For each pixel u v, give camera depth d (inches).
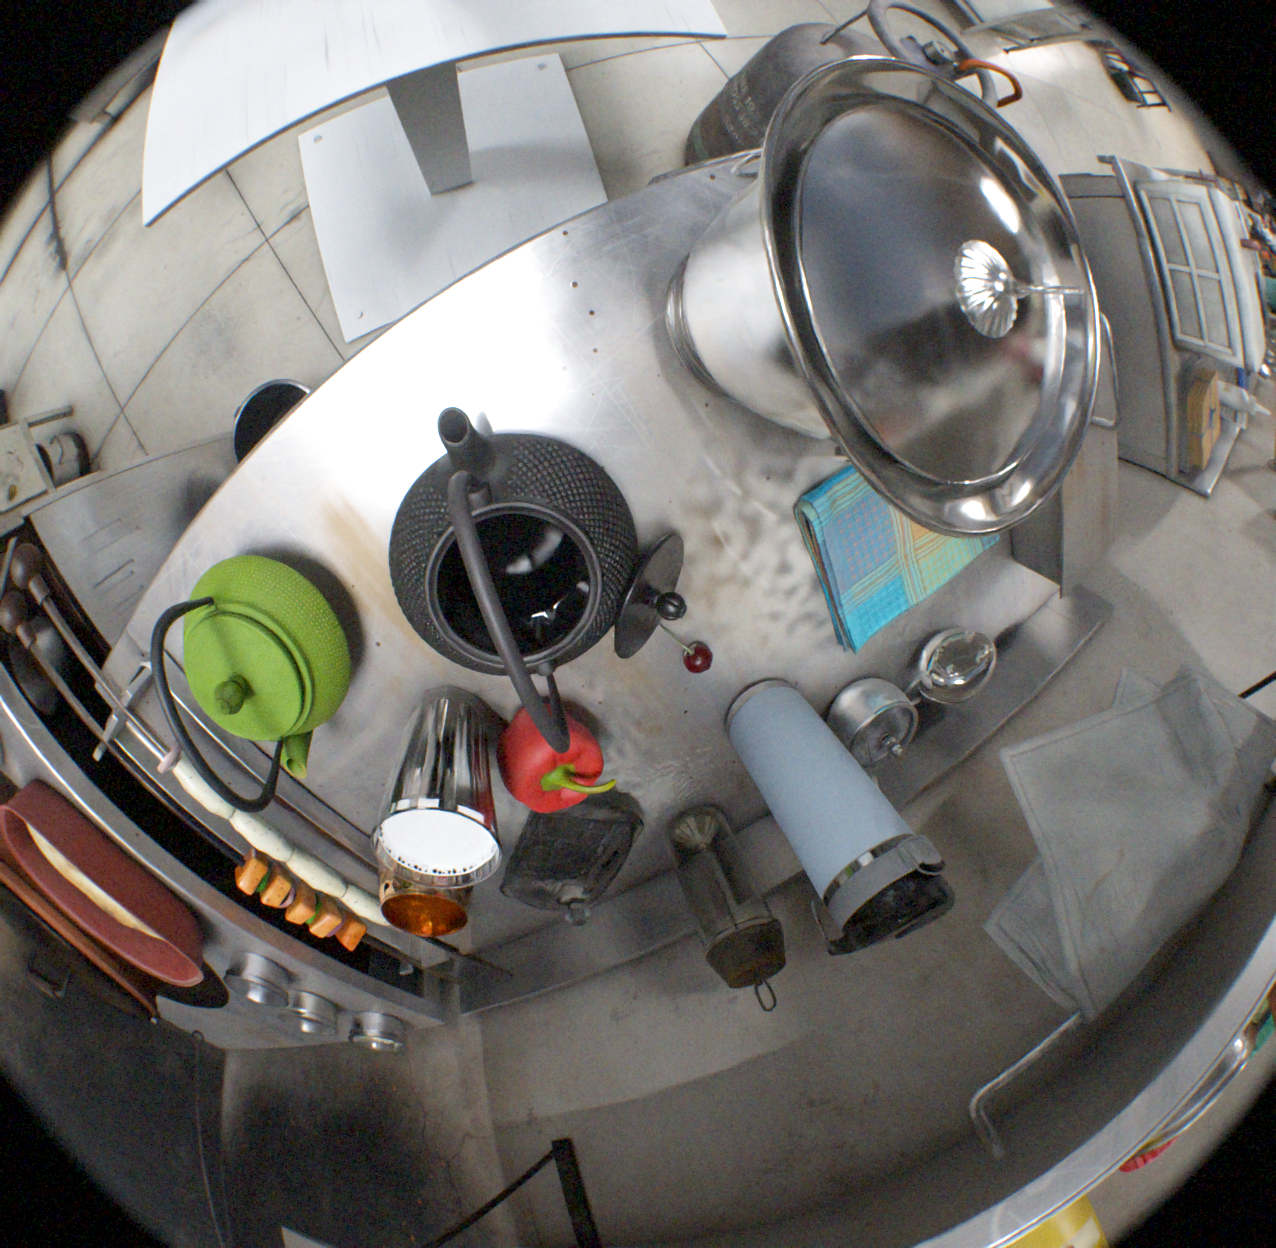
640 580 11.41
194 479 22.46
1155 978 6.45
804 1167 8.97
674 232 9.71
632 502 13.17
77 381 20.40
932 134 3.31
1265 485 11.35
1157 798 7.17
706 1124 11.97
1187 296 9.11
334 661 11.06
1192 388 13.71
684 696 16.84
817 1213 6.58
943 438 5.78
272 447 9.77
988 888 13.91
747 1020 15.05
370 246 27.78
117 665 10.48
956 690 16.57
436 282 31.31
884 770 19.90
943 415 5.54
